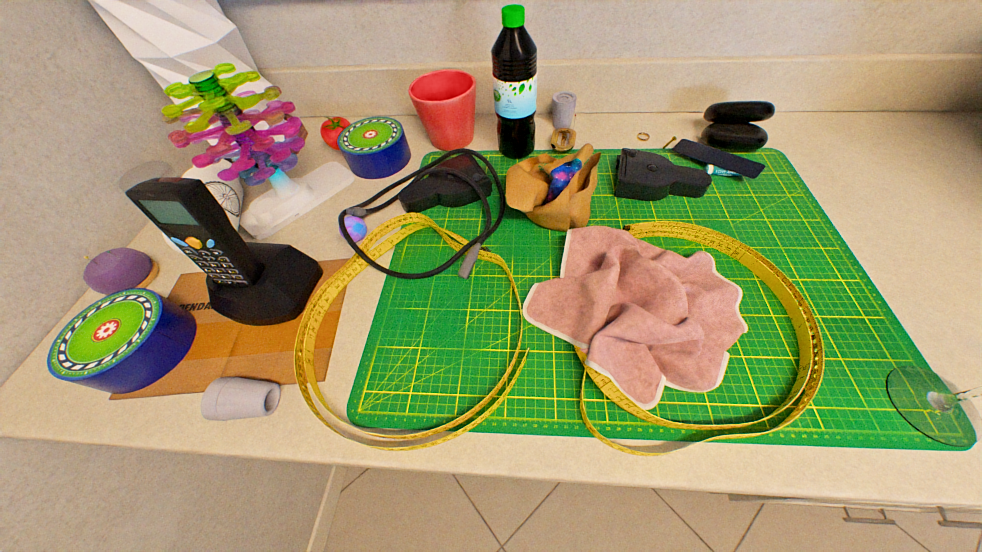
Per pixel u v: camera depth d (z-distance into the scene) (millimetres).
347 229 447
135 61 503
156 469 547
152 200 291
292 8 537
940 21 495
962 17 489
